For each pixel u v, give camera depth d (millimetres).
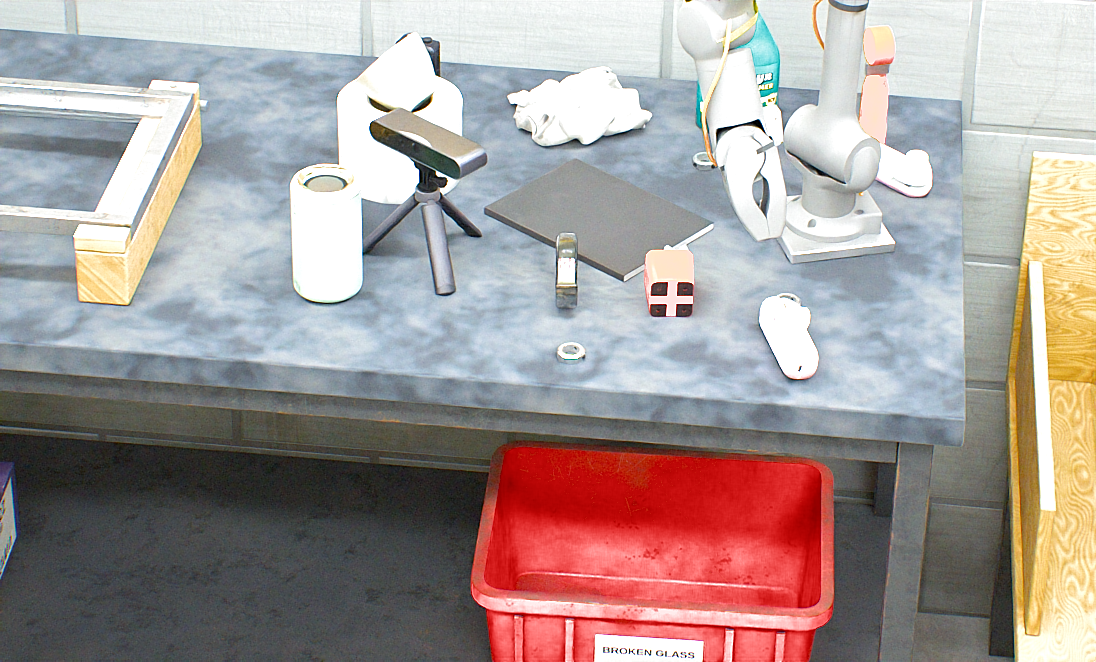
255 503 4080
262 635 3831
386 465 4168
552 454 3877
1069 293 3931
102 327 3290
